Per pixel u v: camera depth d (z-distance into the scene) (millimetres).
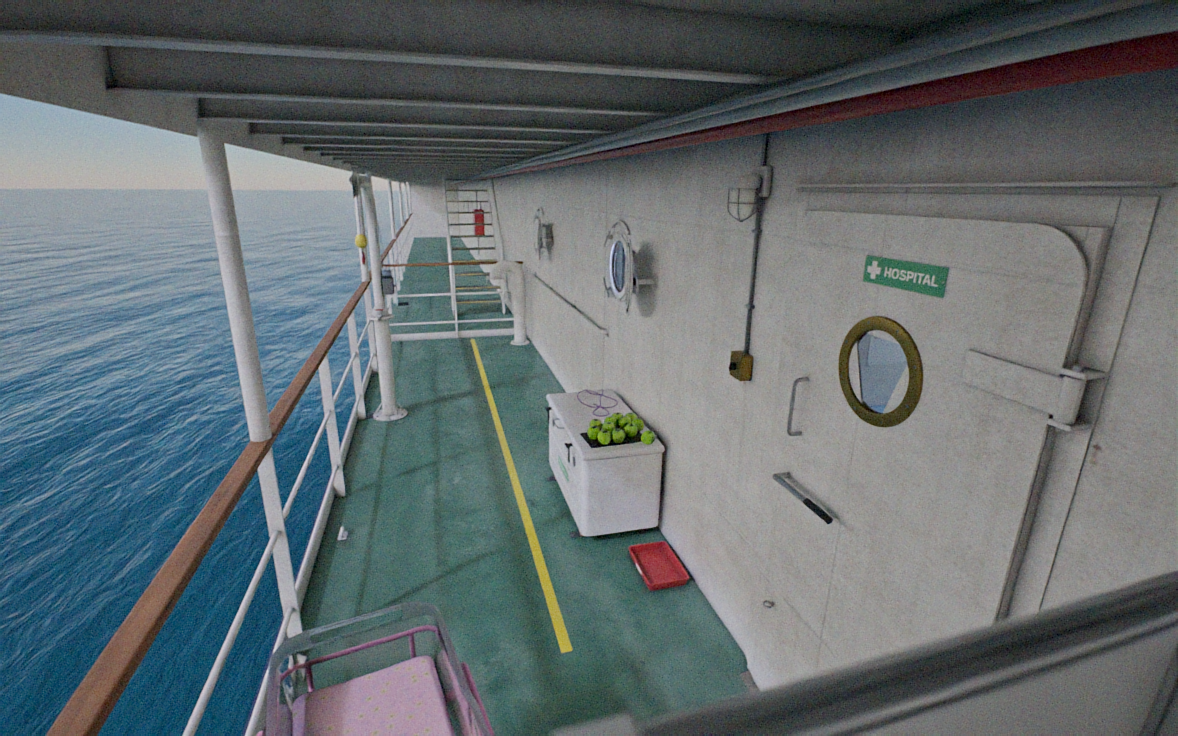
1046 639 309
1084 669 349
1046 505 1221
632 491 3311
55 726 1037
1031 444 1201
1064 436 1176
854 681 276
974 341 1315
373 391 5870
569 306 5175
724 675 2457
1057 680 342
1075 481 1161
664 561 3215
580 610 2836
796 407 2002
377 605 2852
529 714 2264
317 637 2642
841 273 1734
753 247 2254
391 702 1517
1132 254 1039
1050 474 1209
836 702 270
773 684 2262
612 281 4101
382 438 4769
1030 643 306
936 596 1465
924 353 1454
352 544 3341
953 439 1387
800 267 1928
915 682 276
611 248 4054
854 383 1711
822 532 1904
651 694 2361
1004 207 1268
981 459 1317
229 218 1993
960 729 325
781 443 2106
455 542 3374
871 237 1605
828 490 1860
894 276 1529
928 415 1455
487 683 2406
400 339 7828
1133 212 1033
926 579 1493
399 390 5908
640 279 3294
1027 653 293
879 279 1582
